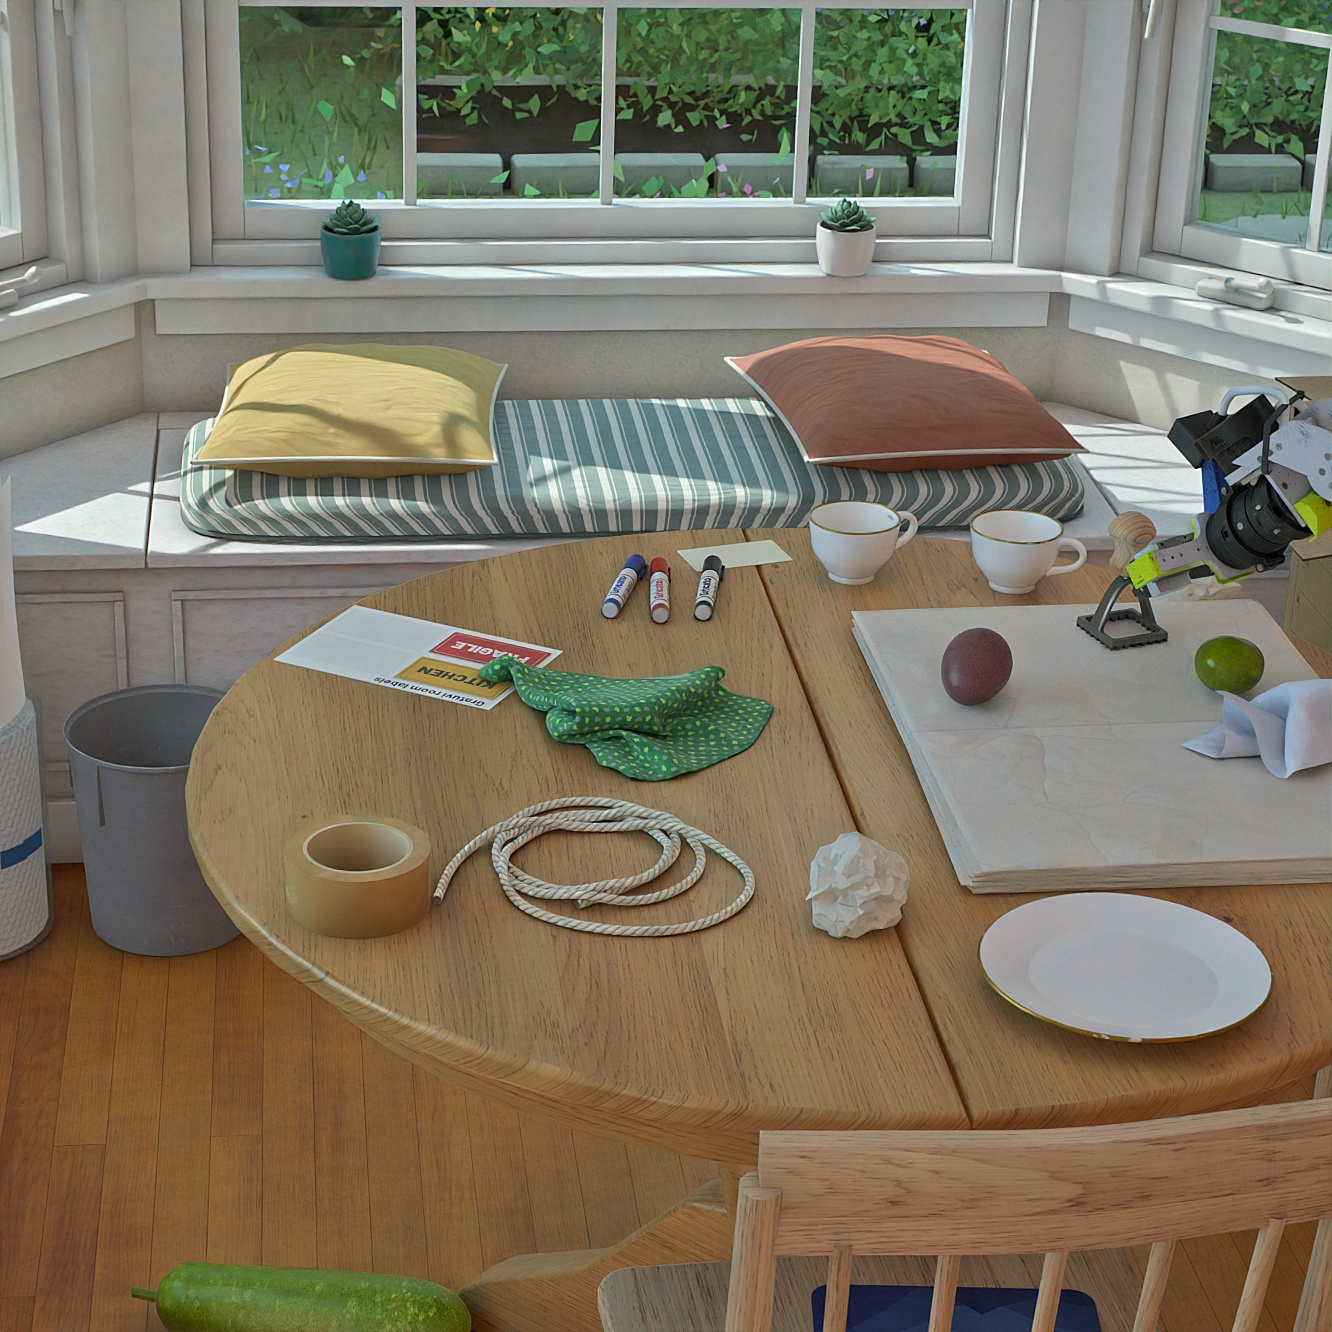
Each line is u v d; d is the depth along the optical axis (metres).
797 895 2.248
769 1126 1.981
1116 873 2.267
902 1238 1.756
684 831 2.313
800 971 2.145
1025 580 2.782
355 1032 3.491
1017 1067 2.034
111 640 3.741
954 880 2.277
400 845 2.223
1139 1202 1.764
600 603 2.750
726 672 2.617
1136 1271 3.103
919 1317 2.273
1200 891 2.272
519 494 3.738
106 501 3.821
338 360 3.857
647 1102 1.995
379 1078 3.401
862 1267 2.332
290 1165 3.237
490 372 3.974
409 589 2.767
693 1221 2.703
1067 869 2.260
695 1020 2.079
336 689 2.562
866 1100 1.991
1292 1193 1.792
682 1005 2.097
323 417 3.722
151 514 3.793
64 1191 3.180
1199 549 2.498
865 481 3.810
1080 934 2.190
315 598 3.750
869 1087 2.006
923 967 2.156
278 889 2.234
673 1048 2.044
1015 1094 2.003
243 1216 3.148
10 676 3.516
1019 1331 2.260
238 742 2.461
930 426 3.788
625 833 2.333
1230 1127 1.758
